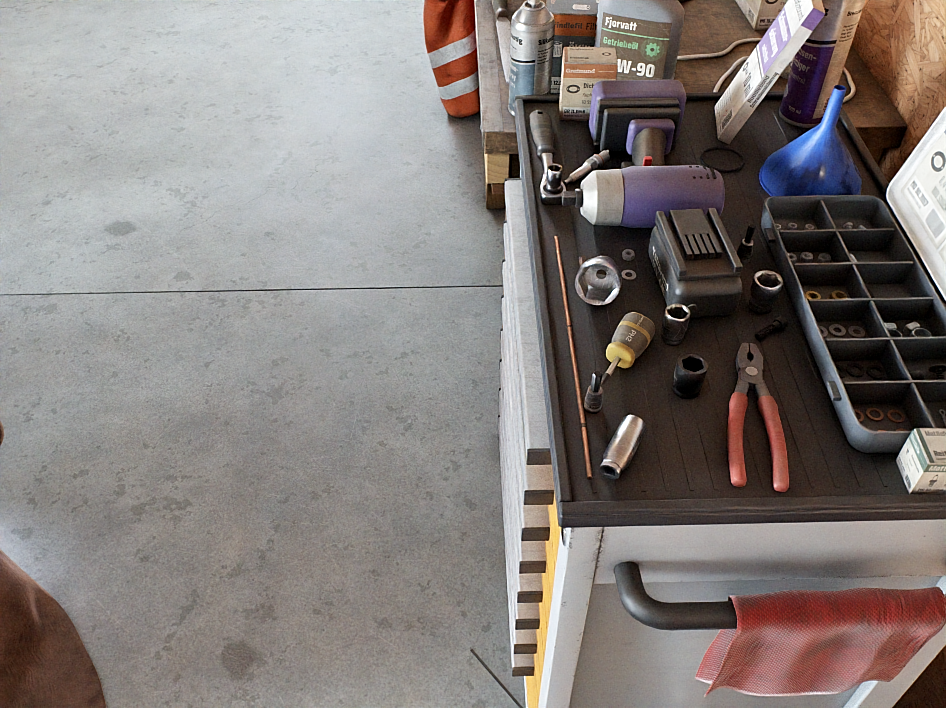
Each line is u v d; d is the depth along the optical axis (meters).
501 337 1.419
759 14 1.557
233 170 2.812
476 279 2.442
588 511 0.765
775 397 0.865
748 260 1.004
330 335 2.290
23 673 1.655
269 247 2.542
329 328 2.308
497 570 1.812
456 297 2.391
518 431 1.094
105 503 1.928
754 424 0.842
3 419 2.095
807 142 1.066
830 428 0.838
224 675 1.658
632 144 1.118
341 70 3.259
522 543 1.067
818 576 0.867
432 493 1.945
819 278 0.966
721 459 0.813
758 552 0.832
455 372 2.198
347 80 3.208
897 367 0.858
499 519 1.898
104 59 3.321
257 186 2.751
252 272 2.465
